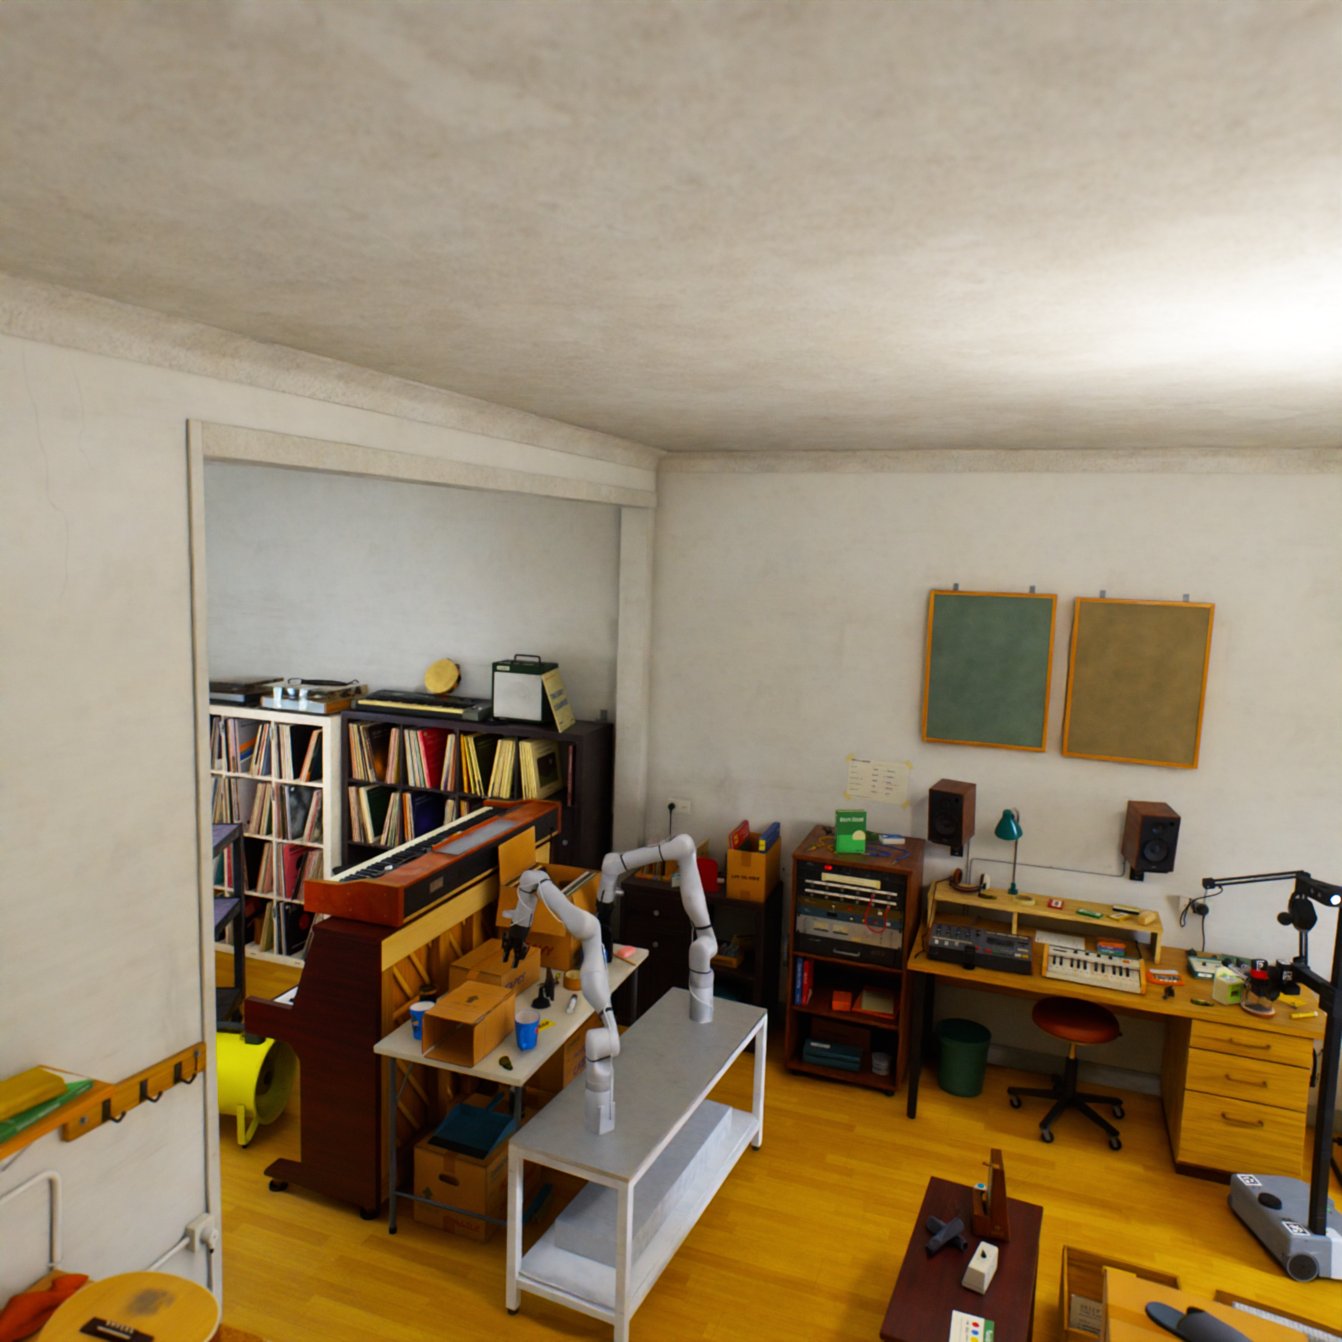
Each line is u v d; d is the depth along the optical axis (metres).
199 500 2.526
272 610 6.403
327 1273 3.545
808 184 1.327
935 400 3.240
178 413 2.465
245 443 2.655
